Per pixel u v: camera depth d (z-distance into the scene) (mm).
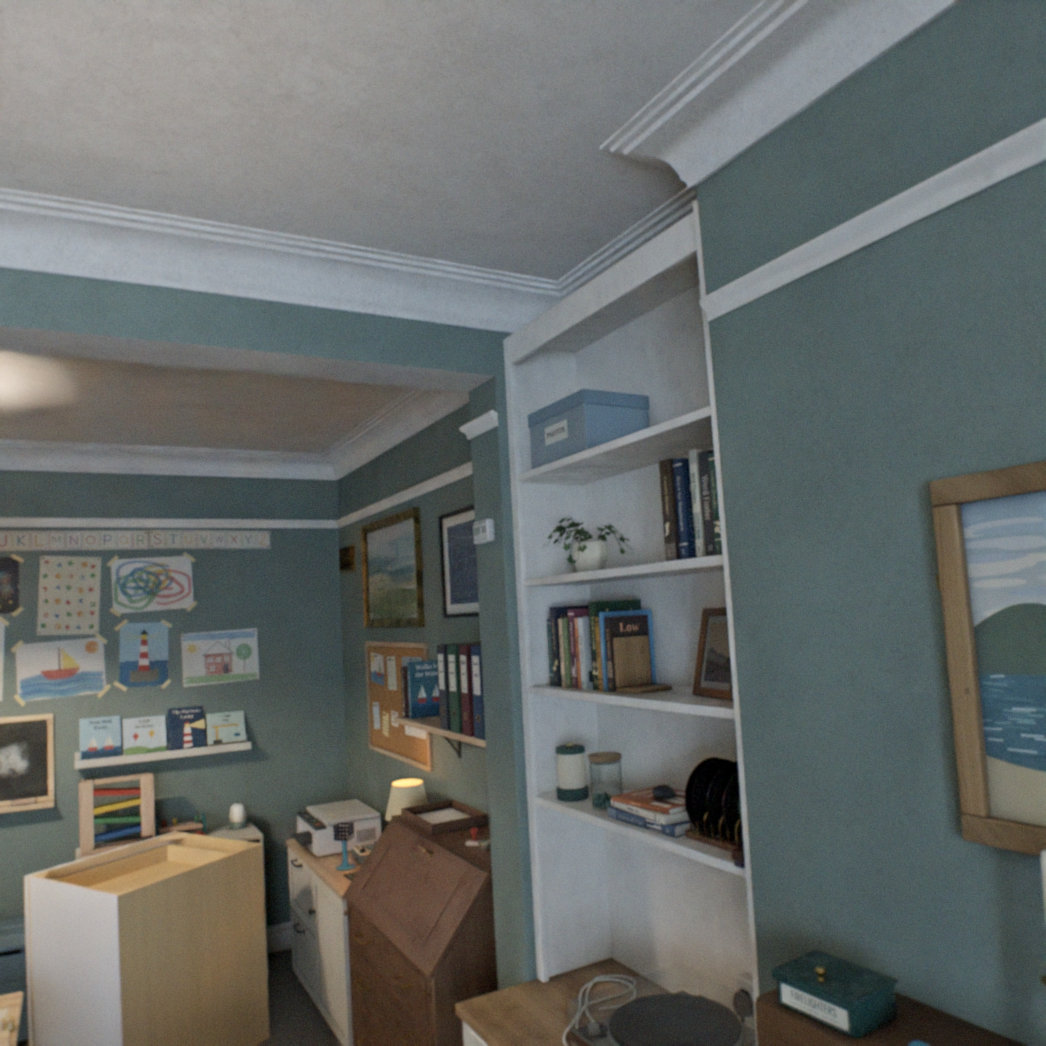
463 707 2815
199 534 4592
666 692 2018
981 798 1111
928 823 1213
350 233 2097
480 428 2568
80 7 1252
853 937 1329
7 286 1863
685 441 1967
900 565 1264
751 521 1549
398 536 4046
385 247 2190
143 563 4427
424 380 2508
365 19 1331
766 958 1499
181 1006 3161
